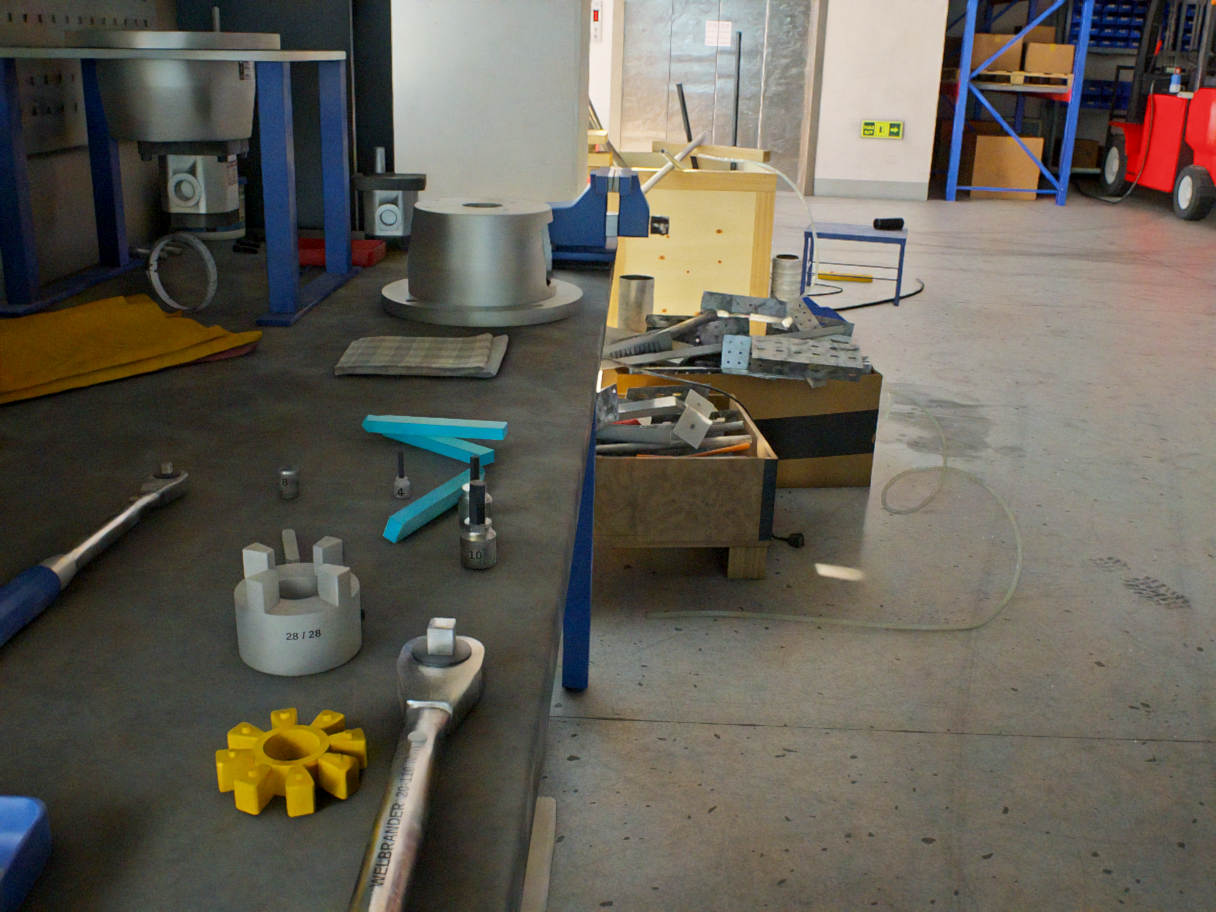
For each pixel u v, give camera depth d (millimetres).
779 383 3222
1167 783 2002
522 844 494
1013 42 9872
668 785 1966
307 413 1032
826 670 2351
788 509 3178
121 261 1622
